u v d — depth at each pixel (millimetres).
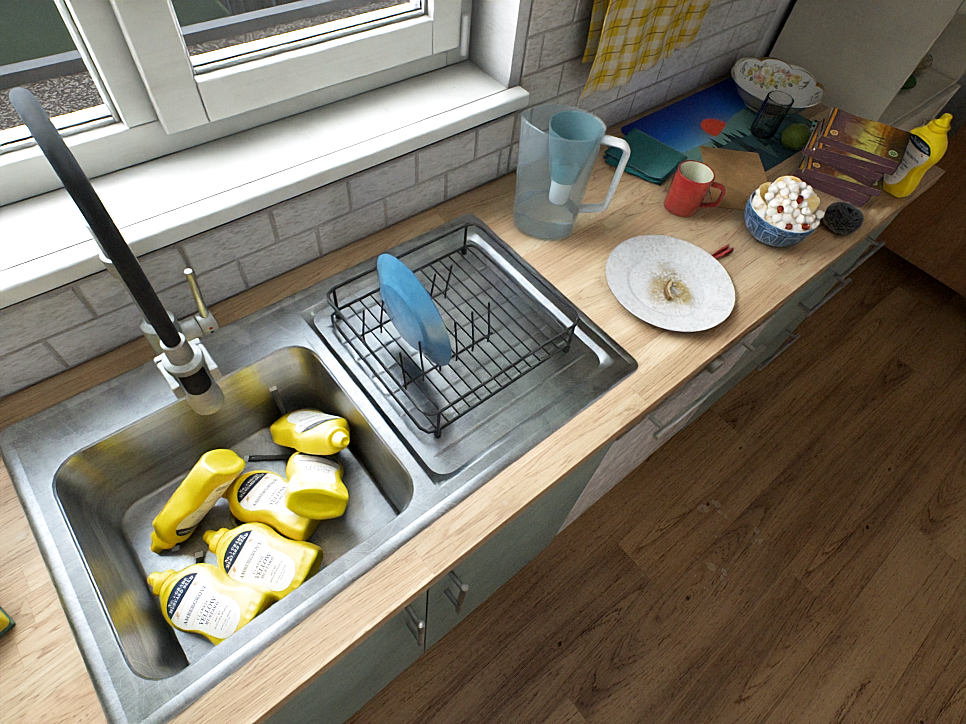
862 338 2354
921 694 1589
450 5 1026
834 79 1620
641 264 1162
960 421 2153
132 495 954
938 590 1766
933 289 2571
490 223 1198
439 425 867
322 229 1045
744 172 1387
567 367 1003
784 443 2021
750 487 1907
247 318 989
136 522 951
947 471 2019
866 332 2376
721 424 2042
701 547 1771
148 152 881
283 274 1061
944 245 2272
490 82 1123
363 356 950
